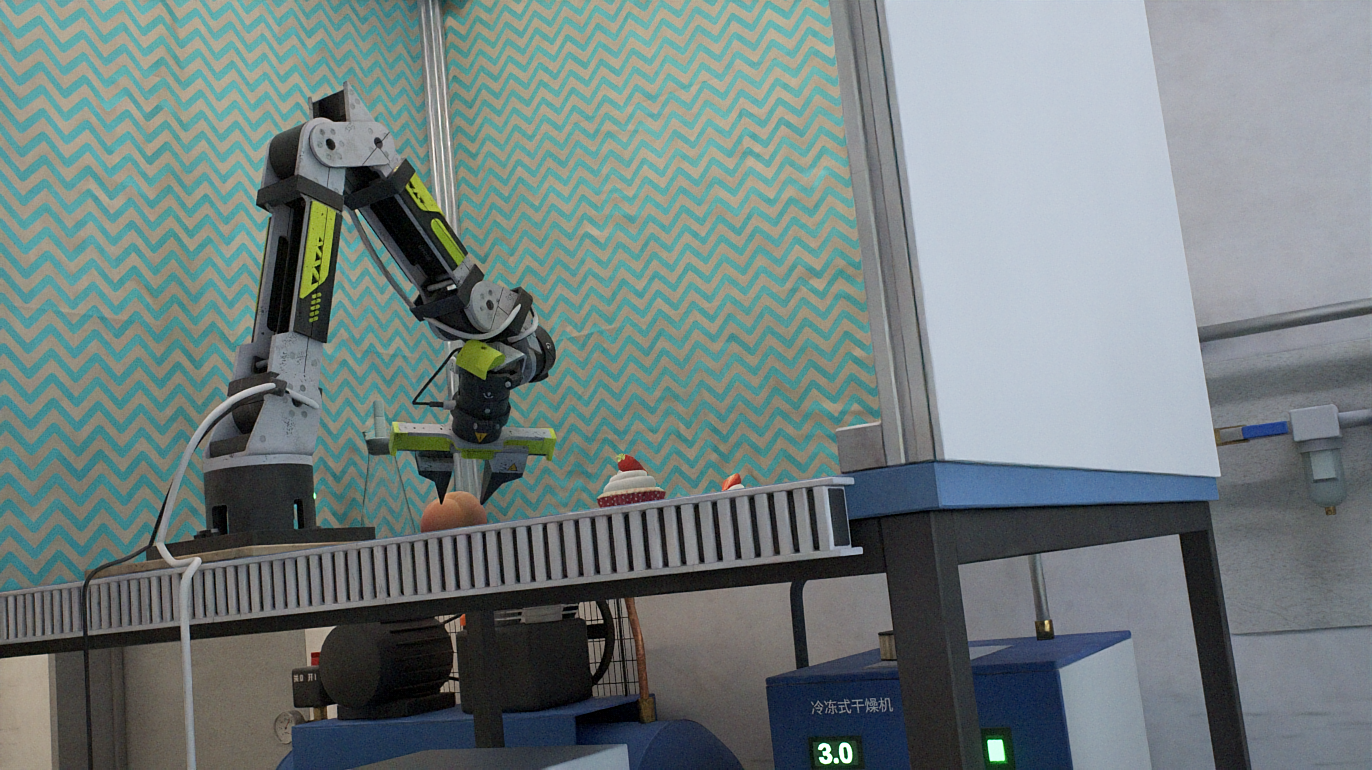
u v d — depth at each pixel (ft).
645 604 8.463
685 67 6.409
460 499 5.106
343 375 6.291
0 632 3.689
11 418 4.813
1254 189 6.775
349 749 7.961
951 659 2.412
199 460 5.497
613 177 6.585
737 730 8.065
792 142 6.077
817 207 5.988
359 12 6.812
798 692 6.094
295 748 8.190
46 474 4.896
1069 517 3.264
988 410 2.668
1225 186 6.848
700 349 6.255
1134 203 4.407
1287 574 6.559
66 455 4.978
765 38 6.189
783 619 7.959
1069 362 3.302
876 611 7.661
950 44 2.858
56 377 4.995
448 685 9.238
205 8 5.924
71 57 5.281
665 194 6.418
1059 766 5.470
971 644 6.906
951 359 2.521
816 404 5.922
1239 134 6.831
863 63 2.570
